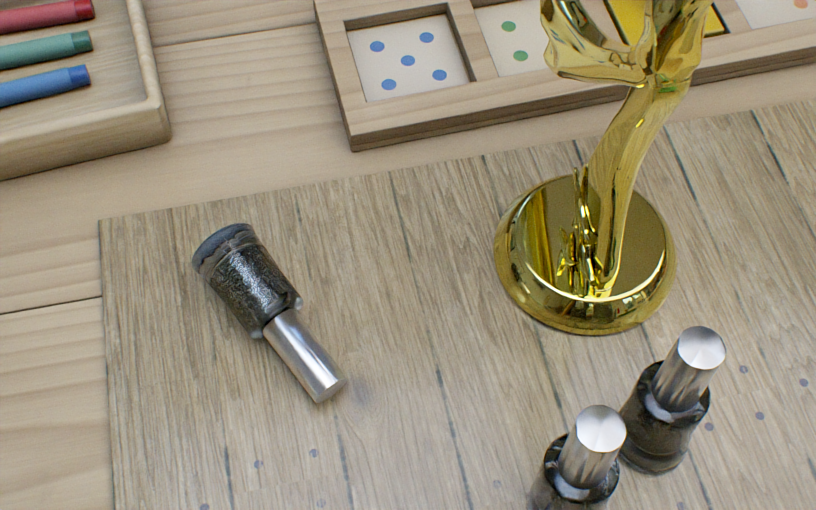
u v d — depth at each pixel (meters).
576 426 0.302
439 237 0.432
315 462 0.379
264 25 0.501
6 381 0.399
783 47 0.474
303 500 0.372
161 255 0.427
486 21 0.494
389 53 0.483
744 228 0.434
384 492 0.373
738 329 0.408
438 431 0.386
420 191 0.444
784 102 0.473
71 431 0.388
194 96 0.476
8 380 0.400
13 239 0.434
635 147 0.338
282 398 0.393
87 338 0.409
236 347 0.404
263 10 0.505
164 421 0.388
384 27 0.492
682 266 0.424
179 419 0.388
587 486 0.325
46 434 0.388
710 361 0.313
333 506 0.370
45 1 0.500
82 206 0.443
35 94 0.463
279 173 0.452
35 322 0.413
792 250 0.428
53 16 0.485
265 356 0.402
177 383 0.396
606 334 0.407
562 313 0.401
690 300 0.415
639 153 0.344
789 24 0.482
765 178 0.448
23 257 0.430
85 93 0.470
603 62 0.333
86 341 0.408
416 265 0.424
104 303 0.415
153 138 0.455
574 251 0.409
